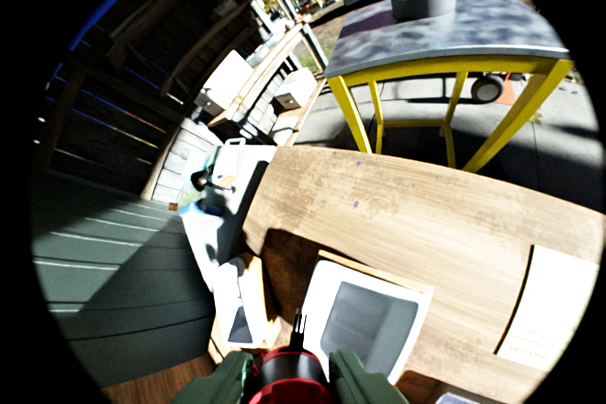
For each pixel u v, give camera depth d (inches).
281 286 6.88
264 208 9.17
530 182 18.39
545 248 2.01
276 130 56.35
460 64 5.93
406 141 38.96
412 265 4.42
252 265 6.82
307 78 51.51
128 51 14.84
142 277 12.31
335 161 7.41
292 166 8.93
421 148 36.10
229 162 16.78
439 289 3.70
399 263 4.68
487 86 22.69
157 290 12.34
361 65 8.93
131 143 25.66
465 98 31.15
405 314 2.93
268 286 7.12
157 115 29.28
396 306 3.45
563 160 13.13
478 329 2.56
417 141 37.17
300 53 105.93
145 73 22.16
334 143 52.66
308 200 7.56
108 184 22.59
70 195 11.22
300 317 2.33
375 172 6.16
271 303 6.50
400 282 3.39
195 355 8.37
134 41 14.46
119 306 7.28
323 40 93.91
